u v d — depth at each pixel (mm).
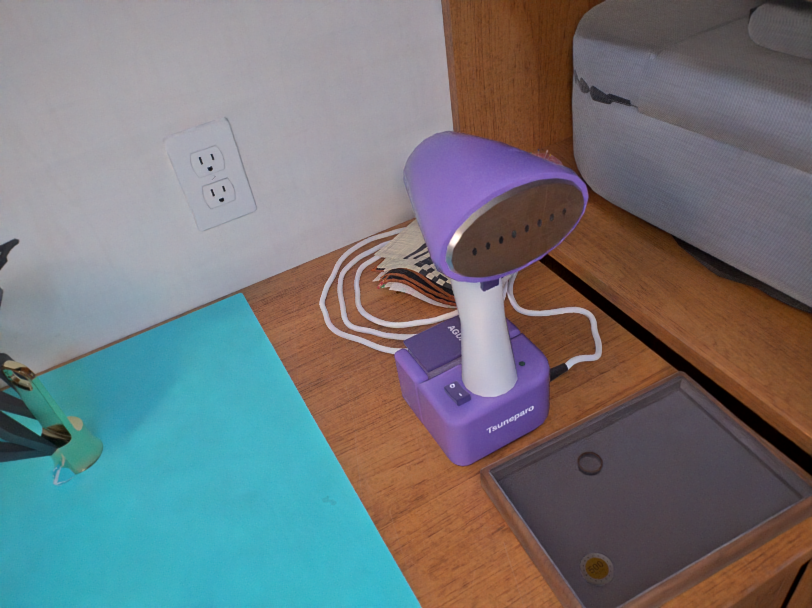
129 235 715
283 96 715
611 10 694
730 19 612
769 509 502
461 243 396
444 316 718
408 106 794
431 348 591
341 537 540
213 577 528
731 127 524
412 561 517
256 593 513
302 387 674
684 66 555
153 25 620
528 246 426
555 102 870
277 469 600
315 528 549
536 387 554
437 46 770
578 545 501
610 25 656
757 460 535
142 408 680
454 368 576
